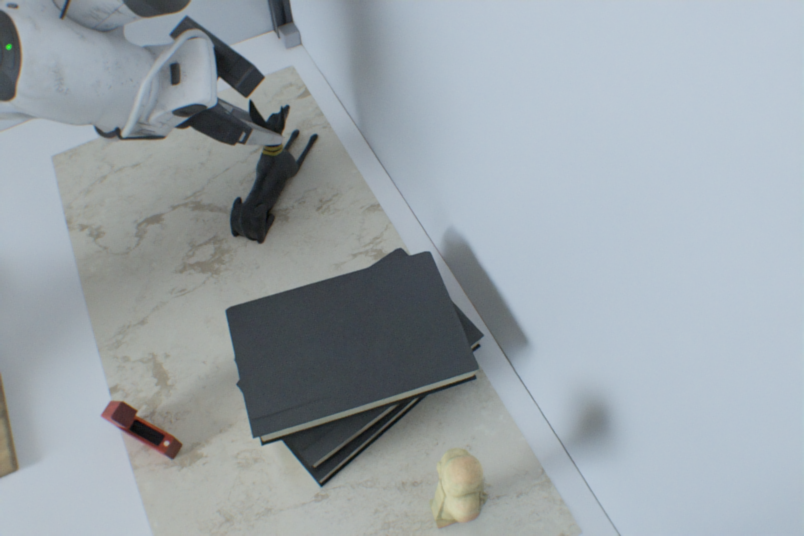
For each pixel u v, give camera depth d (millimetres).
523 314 615
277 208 821
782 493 346
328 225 806
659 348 415
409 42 595
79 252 788
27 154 882
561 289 517
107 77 504
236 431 666
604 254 434
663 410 440
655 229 368
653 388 442
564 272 500
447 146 618
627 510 566
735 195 296
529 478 638
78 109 500
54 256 786
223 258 781
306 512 621
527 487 633
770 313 304
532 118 448
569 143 417
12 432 662
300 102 924
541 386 647
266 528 612
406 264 651
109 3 472
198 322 734
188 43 555
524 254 557
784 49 237
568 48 373
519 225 542
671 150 327
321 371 590
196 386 692
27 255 787
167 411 677
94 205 828
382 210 818
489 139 527
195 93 552
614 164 380
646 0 296
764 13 238
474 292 723
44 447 654
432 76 580
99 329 729
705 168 308
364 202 825
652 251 380
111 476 638
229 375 699
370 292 634
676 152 324
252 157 868
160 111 558
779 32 236
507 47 437
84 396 686
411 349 601
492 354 712
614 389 499
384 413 632
